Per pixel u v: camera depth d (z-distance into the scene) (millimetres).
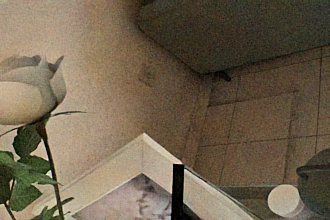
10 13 1209
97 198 438
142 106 1575
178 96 1750
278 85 1645
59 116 1285
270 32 1374
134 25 1618
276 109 1584
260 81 1729
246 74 1815
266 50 1483
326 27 1283
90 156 1350
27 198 336
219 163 1638
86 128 1358
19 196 342
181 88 1775
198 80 1879
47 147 291
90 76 1407
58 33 1334
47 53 1289
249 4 1264
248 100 1717
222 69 1701
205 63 1669
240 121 1684
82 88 1373
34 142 357
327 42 1357
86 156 1338
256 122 1620
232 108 1758
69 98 1326
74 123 1324
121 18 1569
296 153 1412
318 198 321
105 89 1449
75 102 1341
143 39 1644
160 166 407
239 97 1765
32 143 359
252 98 1707
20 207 336
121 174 416
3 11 1192
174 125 1698
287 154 1436
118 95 1491
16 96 251
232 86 1835
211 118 1815
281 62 1702
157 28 1502
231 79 1865
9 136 1145
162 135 1633
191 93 1822
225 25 1402
